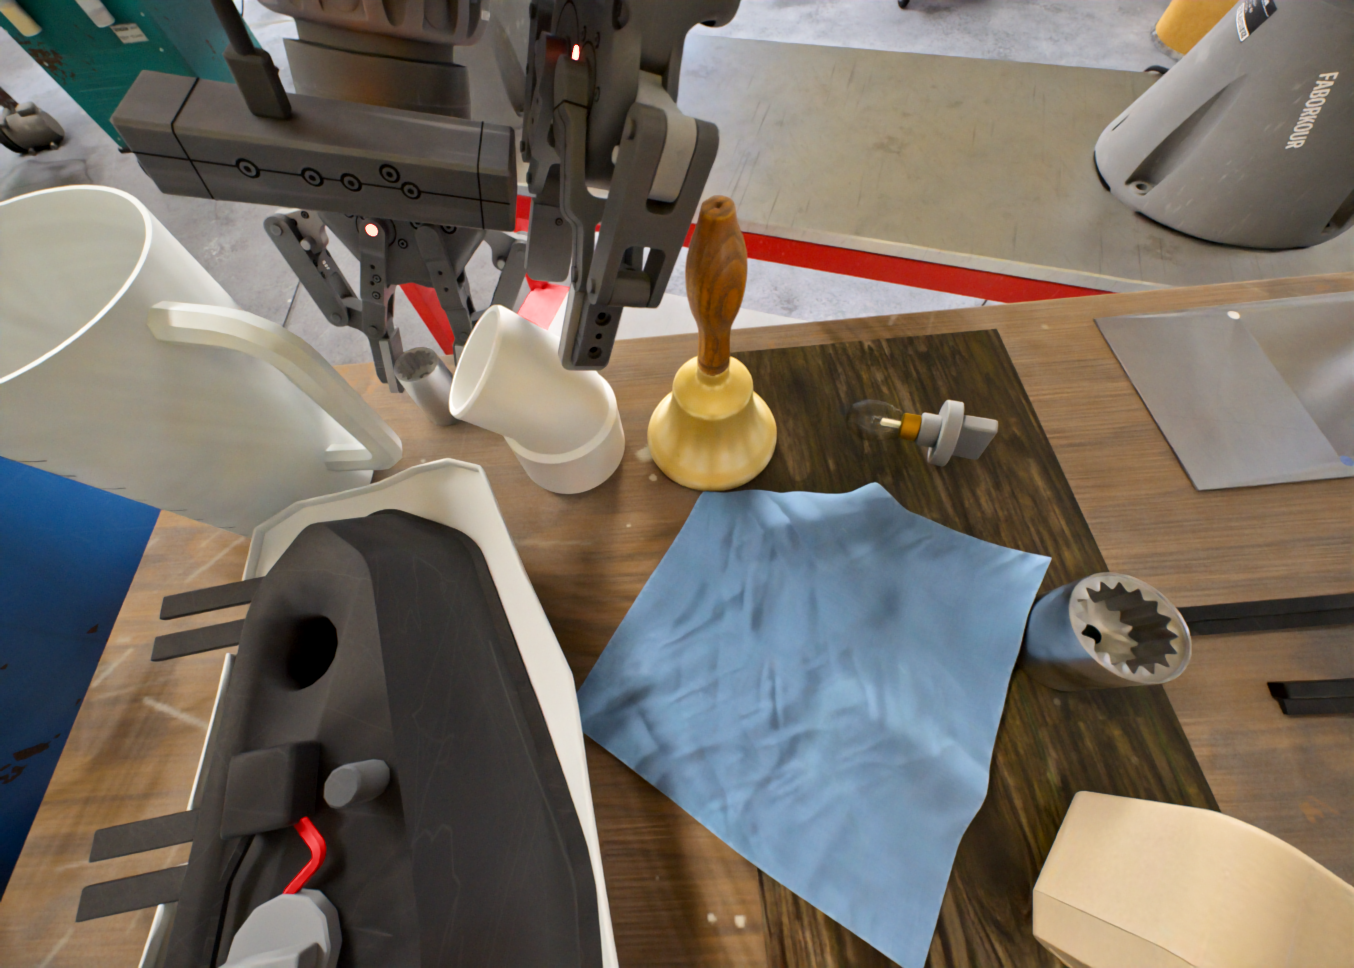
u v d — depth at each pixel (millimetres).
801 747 241
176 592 303
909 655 255
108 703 277
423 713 185
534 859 187
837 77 664
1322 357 313
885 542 276
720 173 596
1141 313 338
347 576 199
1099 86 615
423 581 217
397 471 329
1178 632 208
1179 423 301
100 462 200
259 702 182
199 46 1714
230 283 1722
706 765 242
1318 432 292
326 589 197
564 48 171
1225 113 449
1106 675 207
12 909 238
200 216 1902
